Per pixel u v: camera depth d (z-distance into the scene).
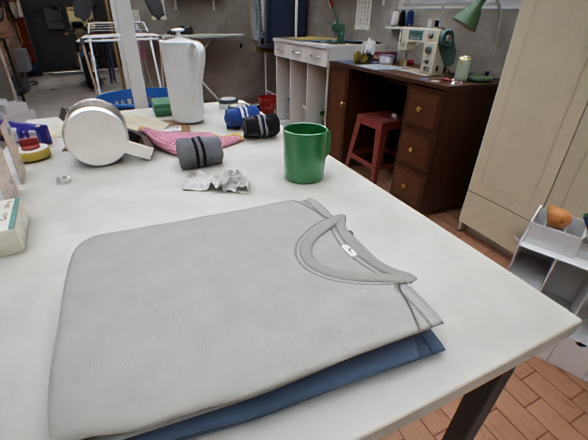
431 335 0.329
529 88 1.423
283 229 0.451
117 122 0.681
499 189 1.651
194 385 0.252
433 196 1.994
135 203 0.575
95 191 0.612
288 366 0.271
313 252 0.416
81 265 0.371
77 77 6.809
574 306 1.153
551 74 1.333
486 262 0.446
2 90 3.583
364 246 0.475
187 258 0.395
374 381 0.298
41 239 0.480
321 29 3.503
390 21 2.615
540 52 1.351
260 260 0.396
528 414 1.039
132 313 0.321
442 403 0.295
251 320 0.316
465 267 0.437
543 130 1.408
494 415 1.038
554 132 1.371
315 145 0.606
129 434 0.230
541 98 1.388
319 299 0.343
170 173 0.684
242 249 0.412
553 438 0.974
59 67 7.393
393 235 0.499
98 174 0.678
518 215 1.592
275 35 3.613
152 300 0.337
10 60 4.575
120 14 1.148
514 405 1.065
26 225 0.498
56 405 0.235
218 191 0.617
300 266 0.390
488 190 1.707
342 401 0.282
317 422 0.267
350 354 0.282
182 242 0.417
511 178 1.583
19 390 0.284
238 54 4.405
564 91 1.304
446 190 2.016
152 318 0.316
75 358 0.272
